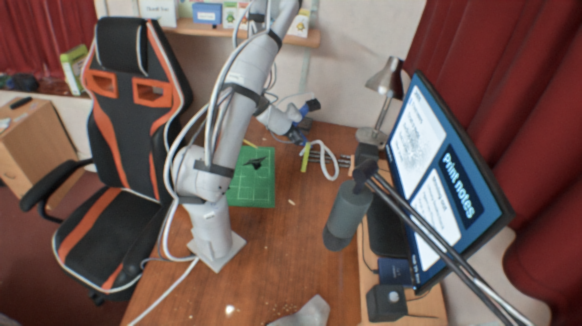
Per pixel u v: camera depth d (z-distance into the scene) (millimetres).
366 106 1202
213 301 571
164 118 844
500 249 462
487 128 463
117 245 891
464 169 393
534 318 331
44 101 1245
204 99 1249
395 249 634
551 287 287
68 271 773
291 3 491
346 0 895
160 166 873
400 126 710
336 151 1071
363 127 1207
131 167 991
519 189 385
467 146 393
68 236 833
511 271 339
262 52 476
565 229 256
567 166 312
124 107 873
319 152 1032
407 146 645
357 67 1078
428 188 506
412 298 546
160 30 729
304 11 810
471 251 342
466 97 584
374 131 1136
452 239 391
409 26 931
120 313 1059
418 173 562
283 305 590
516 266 330
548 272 280
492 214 309
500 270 447
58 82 1401
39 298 982
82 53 1255
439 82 635
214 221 536
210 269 632
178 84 781
